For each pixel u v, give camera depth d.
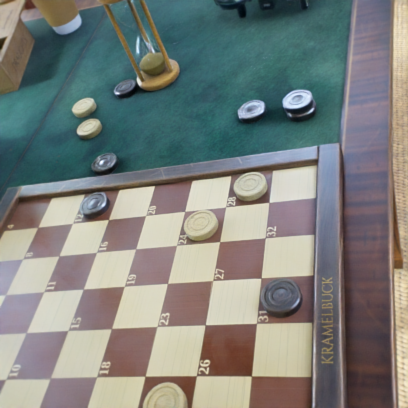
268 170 0.514
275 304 0.404
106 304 0.466
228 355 0.397
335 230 0.434
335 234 0.431
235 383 0.381
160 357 0.414
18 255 0.546
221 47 0.712
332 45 0.634
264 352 0.389
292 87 0.606
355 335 0.389
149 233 0.507
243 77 0.650
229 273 0.446
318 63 0.620
